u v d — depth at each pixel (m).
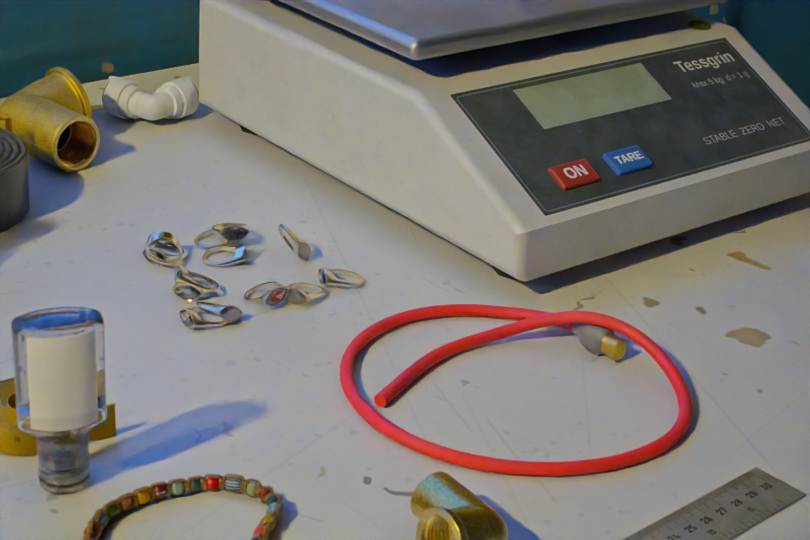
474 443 0.661
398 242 0.840
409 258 0.823
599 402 0.699
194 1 1.106
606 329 0.734
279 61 0.895
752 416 0.696
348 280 0.795
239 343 0.727
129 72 1.095
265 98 0.915
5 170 0.808
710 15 1.480
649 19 0.955
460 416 0.680
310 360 0.717
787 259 0.853
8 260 0.791
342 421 0.671
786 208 0.919
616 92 0.865
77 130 0.910
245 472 0.630
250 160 0.933
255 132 0.935
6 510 0.595
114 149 0.935
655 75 0.890
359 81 0.839
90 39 1.065
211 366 0.706
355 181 0.863
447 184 0.800
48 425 0.590
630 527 0.612
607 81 0.869
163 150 0.938
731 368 0.735
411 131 0.813
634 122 0.853
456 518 0.565
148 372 0.698
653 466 0.653
